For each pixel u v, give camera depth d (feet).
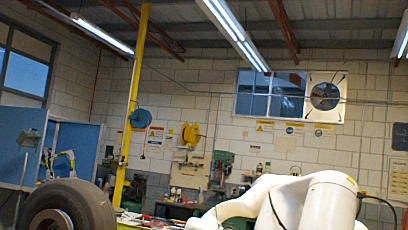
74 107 19.516
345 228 1.966
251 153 17.230
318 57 16.832
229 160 16.688
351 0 12.566
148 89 19.656
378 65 15.900
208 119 17.930
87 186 4.976
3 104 16.008
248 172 16.692
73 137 17.794
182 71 19.117
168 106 19.096
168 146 18.743
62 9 15.626
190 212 16.333
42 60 17.628
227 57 18.376
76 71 19.451
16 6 15.786
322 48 16.432
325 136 16.202
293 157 16.547
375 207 15.125
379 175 15.254
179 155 18.357
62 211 4.889
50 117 17.595
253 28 15.306
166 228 10.308
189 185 17.938
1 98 15.895
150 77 19.728
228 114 17.905
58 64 18.247
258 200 4.224
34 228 4.887
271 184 4.264
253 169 17.085
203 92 18.263
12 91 16.222
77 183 4.953
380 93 15.710
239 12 14.802
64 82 18.717
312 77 17.040
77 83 19.599
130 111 13.564
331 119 16.475
